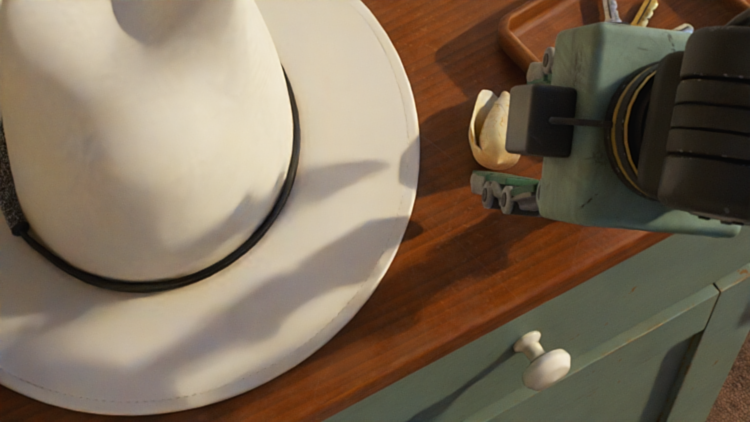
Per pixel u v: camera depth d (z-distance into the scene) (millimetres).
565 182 603
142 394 726
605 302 884
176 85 705
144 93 700
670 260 886
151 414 722
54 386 729
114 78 706
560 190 608
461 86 835
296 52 845
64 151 700
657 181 545
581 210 586
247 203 749
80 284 760
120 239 721
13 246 775
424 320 751
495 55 847
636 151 567
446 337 746
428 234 780
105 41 724
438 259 771
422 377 818
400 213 783
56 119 704
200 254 745
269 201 771
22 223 770
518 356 877
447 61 845
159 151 696
